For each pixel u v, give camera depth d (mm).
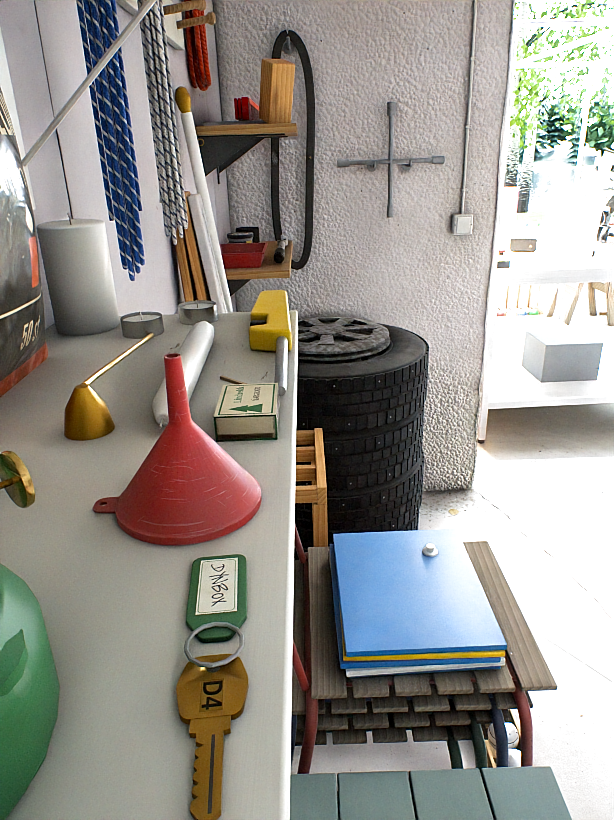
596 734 1537
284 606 229
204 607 226
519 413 3358
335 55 1992
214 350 525
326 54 1990
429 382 2440
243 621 221
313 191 2120
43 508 298
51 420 397
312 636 1110
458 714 1032
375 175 2137
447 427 2518
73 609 231
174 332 581
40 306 455
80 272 558
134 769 170
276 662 204
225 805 160
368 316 2333
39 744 168
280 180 2137
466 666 1017
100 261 567
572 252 2860
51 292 572
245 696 190
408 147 2103
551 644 1815
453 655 1003
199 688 193
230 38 1970
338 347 1843
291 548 264
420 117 2067
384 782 867
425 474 2607
